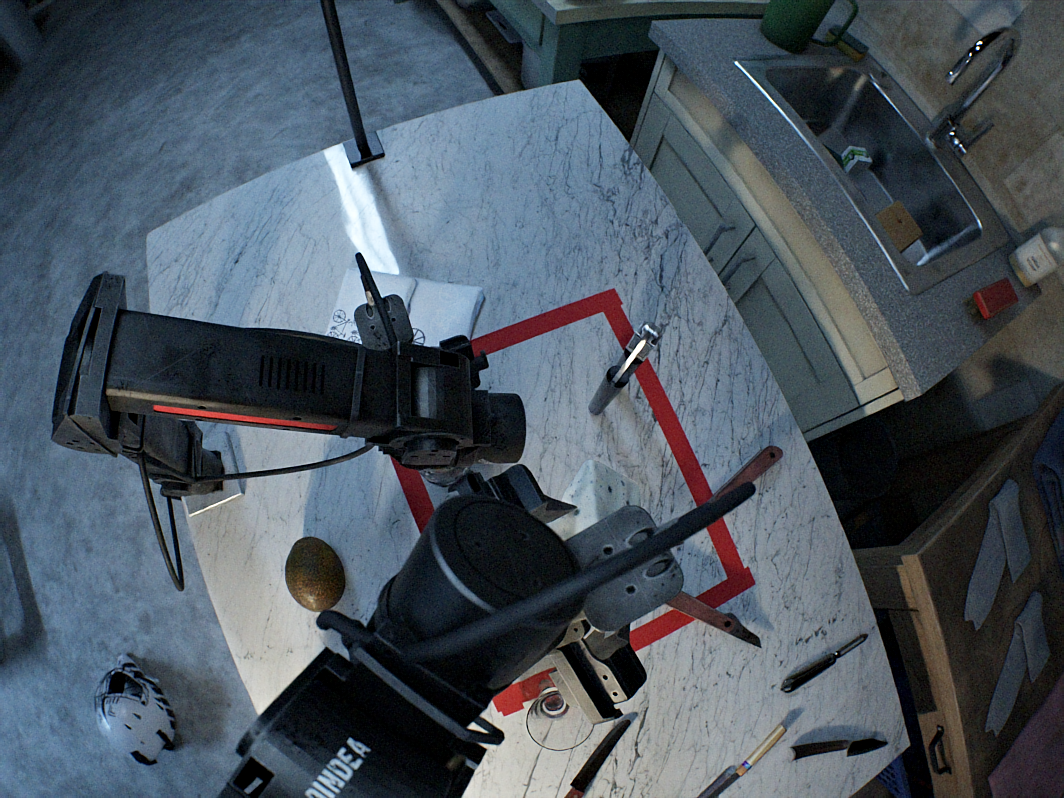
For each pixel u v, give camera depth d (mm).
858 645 605
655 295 731
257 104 1787
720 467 667
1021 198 666
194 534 595
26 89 1892
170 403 249
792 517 654
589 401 681
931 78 737
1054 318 687
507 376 683
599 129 818
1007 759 470
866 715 574
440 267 721
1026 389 816
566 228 753
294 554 545
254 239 720
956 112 675
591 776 539
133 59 1917
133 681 1159
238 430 638
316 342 310
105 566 1253
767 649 602
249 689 545
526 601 142
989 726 490
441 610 157
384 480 636
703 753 558
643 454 666
